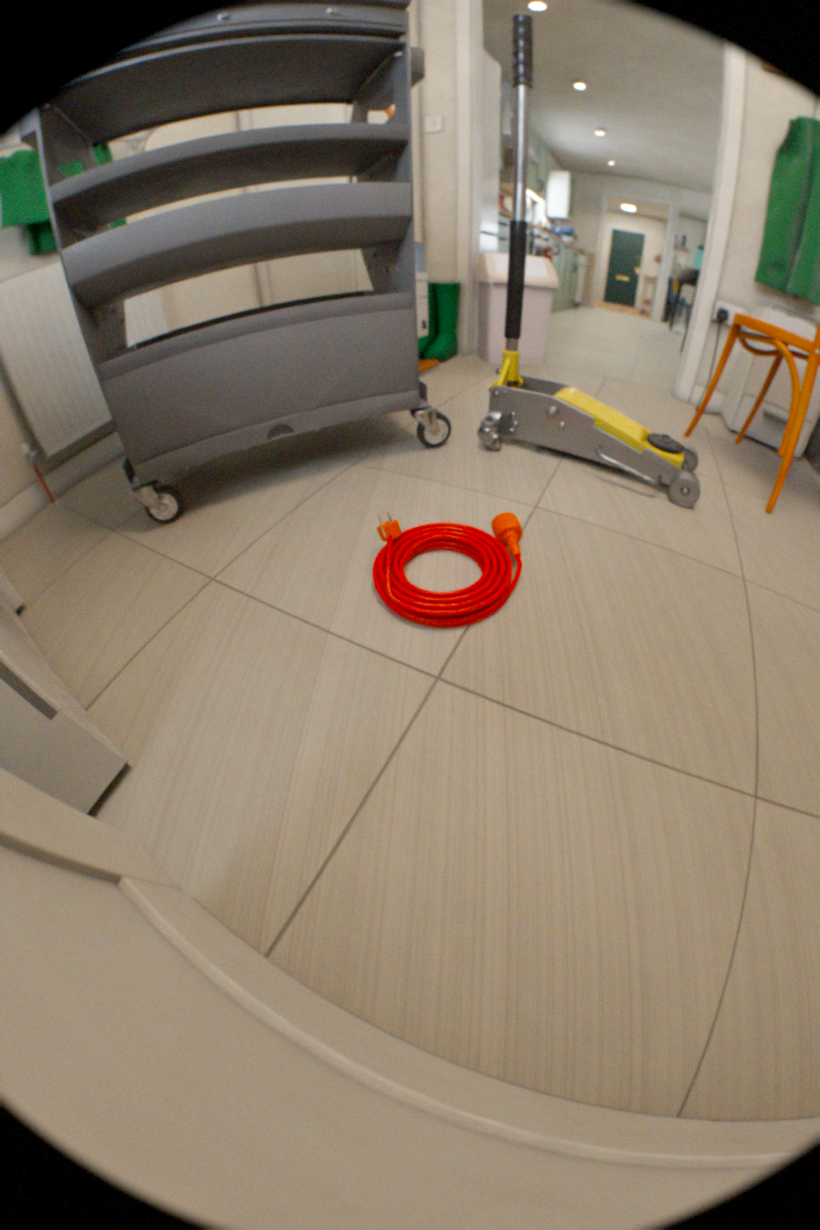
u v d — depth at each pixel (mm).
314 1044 112
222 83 260
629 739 444
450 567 652
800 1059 149
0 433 702
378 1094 95
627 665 517
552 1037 235
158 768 416
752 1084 150
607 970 275
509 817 390
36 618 594
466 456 929
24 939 59
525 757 436
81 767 334
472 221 1243
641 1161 59
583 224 4281
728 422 1216
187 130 598
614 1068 204
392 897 336
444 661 528
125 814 371
